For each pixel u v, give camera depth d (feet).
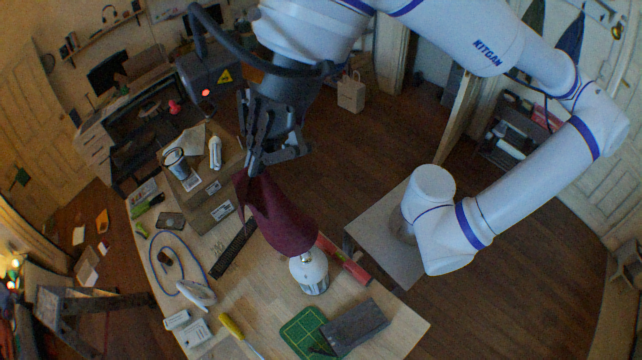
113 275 4.209
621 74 1.697
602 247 3.668
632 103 1.698
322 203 5.586
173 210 2.688
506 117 4.765
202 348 1.657
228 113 8.271
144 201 2.791
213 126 2.935
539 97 4.326
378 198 5.607
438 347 3.351
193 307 1.923
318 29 0.485
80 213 5.460
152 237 2.426
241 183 0.951
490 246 4.553
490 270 4.188
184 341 1.612
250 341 1.749
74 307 1.744
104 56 5.028
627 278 2.111
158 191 2.901
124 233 5.054
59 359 1.877
